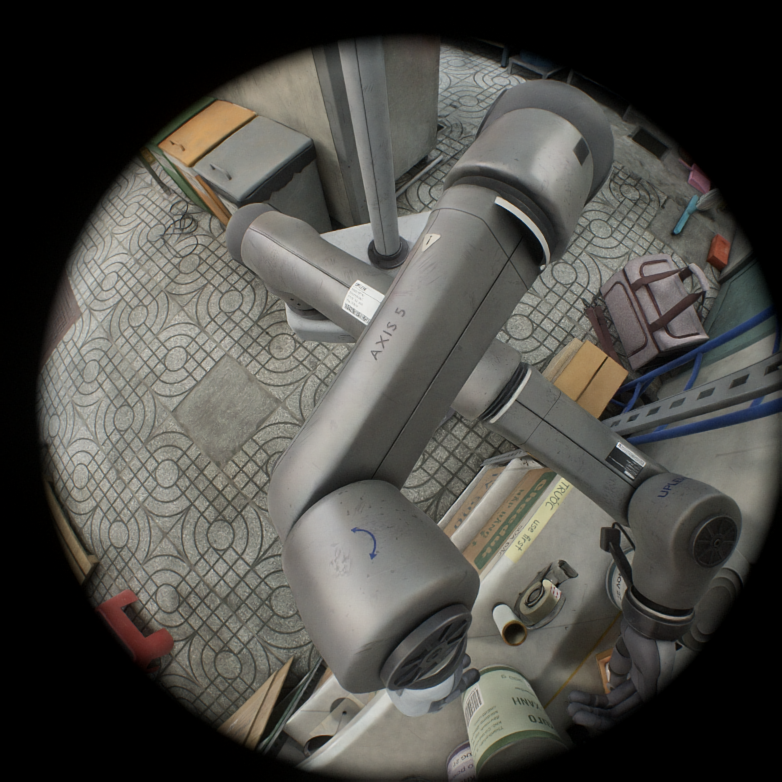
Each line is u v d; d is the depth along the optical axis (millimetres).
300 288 394
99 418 1476
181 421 1462
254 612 1277
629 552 437
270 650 1242
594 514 468
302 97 1000
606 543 337
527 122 158
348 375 164
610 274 1581
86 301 1636
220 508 1373
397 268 683
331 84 875
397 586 112
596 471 293
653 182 1727
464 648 188
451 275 151
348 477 165
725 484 707
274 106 1137
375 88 347
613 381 1096
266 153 1071
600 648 425
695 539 214
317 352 1519
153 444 1441
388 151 447
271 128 1103
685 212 1624
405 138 1447
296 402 1469
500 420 295
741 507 611
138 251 1693
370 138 414
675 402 323
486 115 192
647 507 258
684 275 1271
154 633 1193
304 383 1488
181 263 1657
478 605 445
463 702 401
